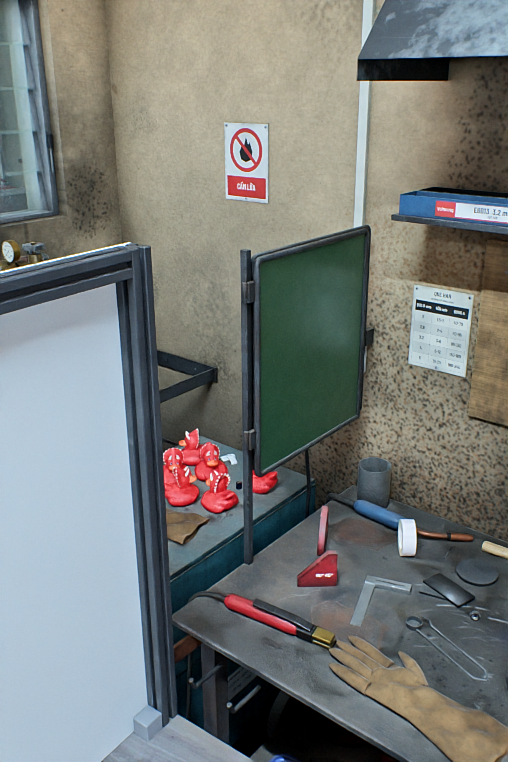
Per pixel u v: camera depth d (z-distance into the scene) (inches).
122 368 45.18
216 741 53.60
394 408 75.64
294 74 71.77
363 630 58.76
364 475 74.26
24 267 37.97
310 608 61.25
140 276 42.62
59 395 41.69
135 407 46.12
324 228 74.71
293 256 60.04
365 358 75.79
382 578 64.09
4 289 35.39
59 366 41.24
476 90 61.28
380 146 68.22
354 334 70.48
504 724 50.11
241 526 71.47
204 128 80.85
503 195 61.54
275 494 76.99
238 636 58.20
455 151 63.89
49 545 43.55
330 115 70.57
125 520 48.60
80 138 86.48
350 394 72.57
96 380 43.76
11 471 40.09
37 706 45.66
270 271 58.15
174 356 94.51
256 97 75.35
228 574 65.54
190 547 68.28
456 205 58.16
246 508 64.68
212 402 92.82
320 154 72.51
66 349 41.38
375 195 70.00
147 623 51.96
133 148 88.69
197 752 52.72
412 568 66.21
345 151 70.67
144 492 47.59
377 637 58.02
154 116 85.02
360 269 68.57
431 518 73.77
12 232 82.47
